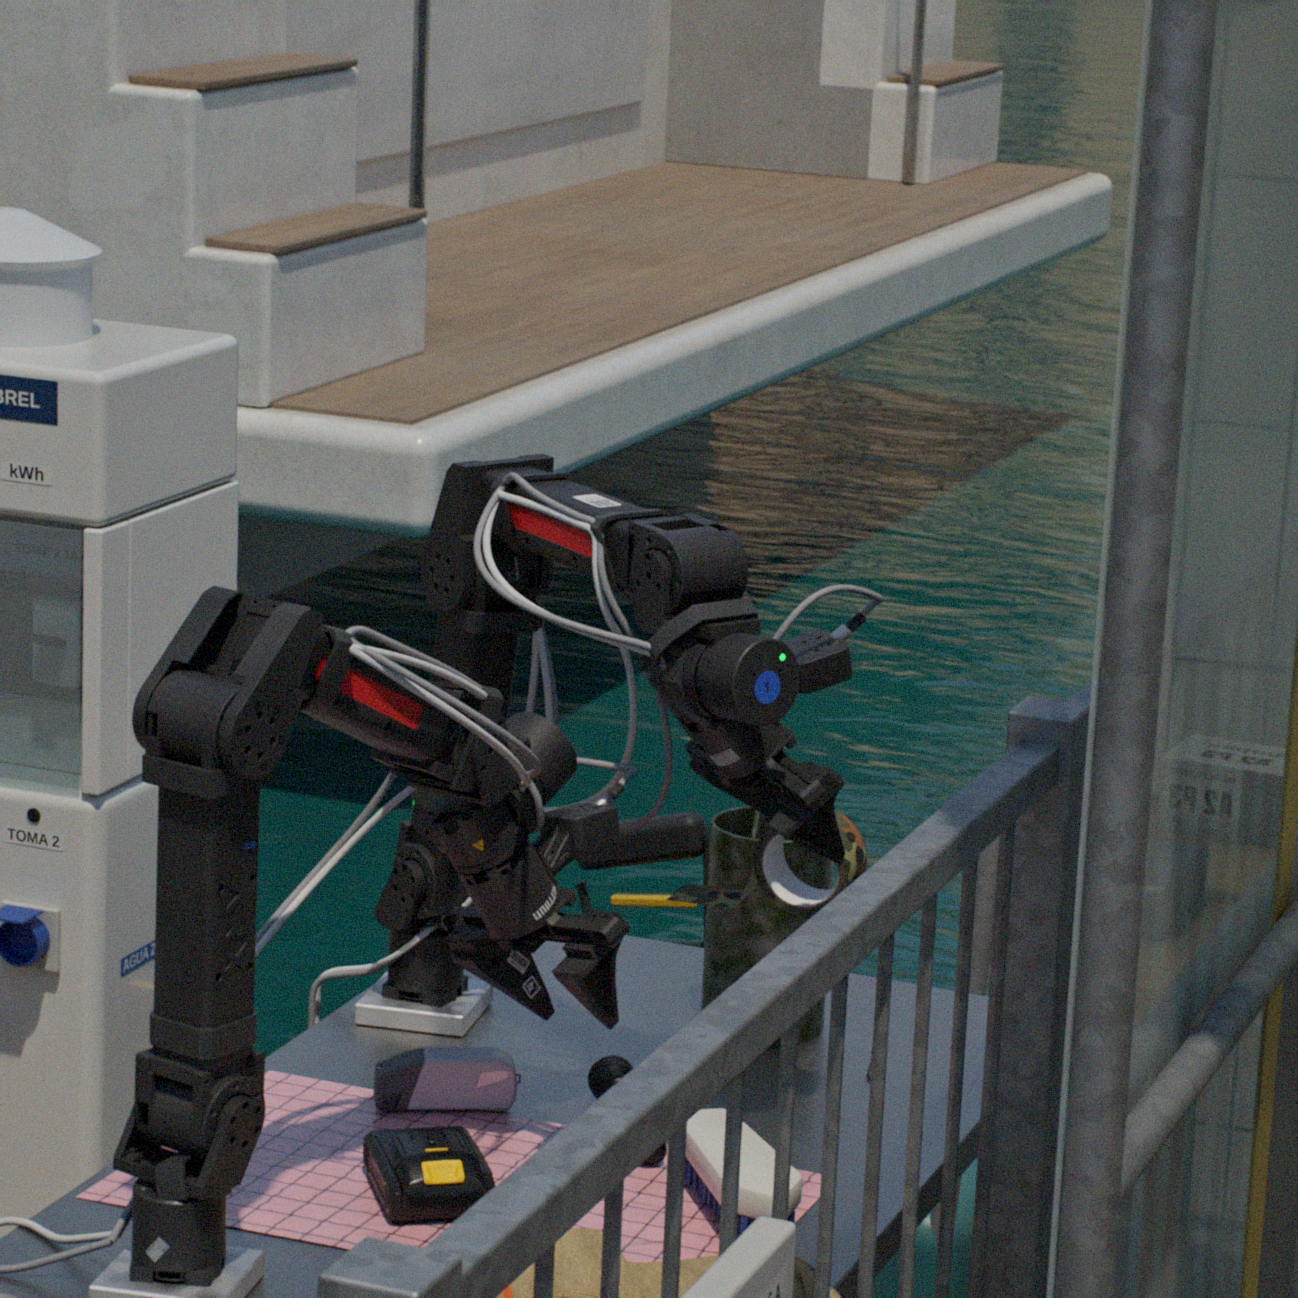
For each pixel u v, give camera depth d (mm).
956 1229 3497
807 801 2670
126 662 3863
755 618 2665
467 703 2577
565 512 2721
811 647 2733
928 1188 2730
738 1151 2119
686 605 2658
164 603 3924
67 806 3863
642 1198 2669
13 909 3877
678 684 2649
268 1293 2487
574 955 2654
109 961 3915
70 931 3893
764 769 2713
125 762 3890
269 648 2384
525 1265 1796
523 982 2740
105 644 3816
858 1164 2752
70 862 3875
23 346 3861
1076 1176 2161
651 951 3199
